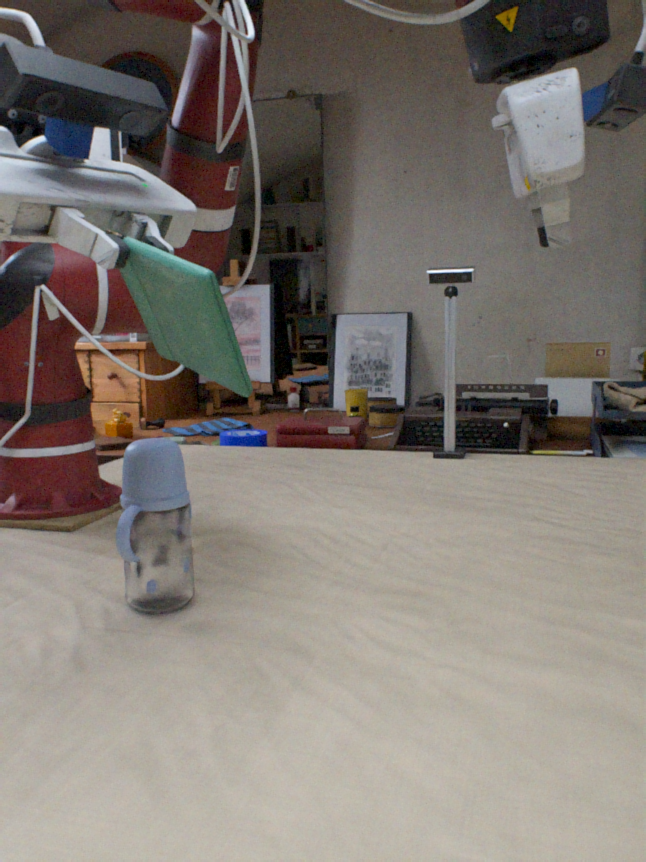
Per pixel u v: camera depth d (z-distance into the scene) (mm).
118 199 512
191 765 452
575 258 2374
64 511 1011
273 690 543
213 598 728
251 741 477
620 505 1062
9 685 557
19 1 2493
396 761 452
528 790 422
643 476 1253
